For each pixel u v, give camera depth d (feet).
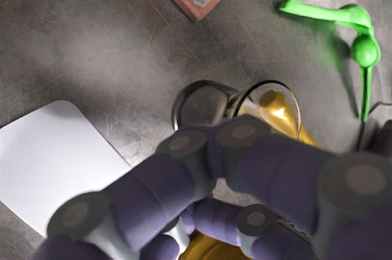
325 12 0.773
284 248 0.231
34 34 0.407
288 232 0.251
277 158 0.175
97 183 0.527
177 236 0.322
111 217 0.164
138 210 0.179
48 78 0.443
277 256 0.229
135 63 0.539
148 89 0.567
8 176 0.412
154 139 0.598
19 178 0.427
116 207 0.173
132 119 0.559
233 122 0.264
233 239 0.294
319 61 0.922
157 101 0.585
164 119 0.603
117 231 0.166
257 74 0.740
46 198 0.466
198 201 0.368
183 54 0.598
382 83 1.456
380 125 1.592
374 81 1.367
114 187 0.192
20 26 0.386
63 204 0.182
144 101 0.567
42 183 0.458
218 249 0.665
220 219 0.312
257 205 0.312
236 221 0.295
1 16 0.356
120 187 0.189
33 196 0.448
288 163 0.165
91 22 0.467
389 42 1.135
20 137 0.419
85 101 0.495
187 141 0.243
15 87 0.406
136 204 0.180
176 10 0.564
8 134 0.404
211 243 0.686
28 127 0.427
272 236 0.251
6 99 0.399
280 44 0.776
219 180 0.732
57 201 0.481
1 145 0.397
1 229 0.414
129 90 0.543
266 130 0.222
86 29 0.465
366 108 1.181
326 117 1.020
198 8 0.545
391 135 1.367
